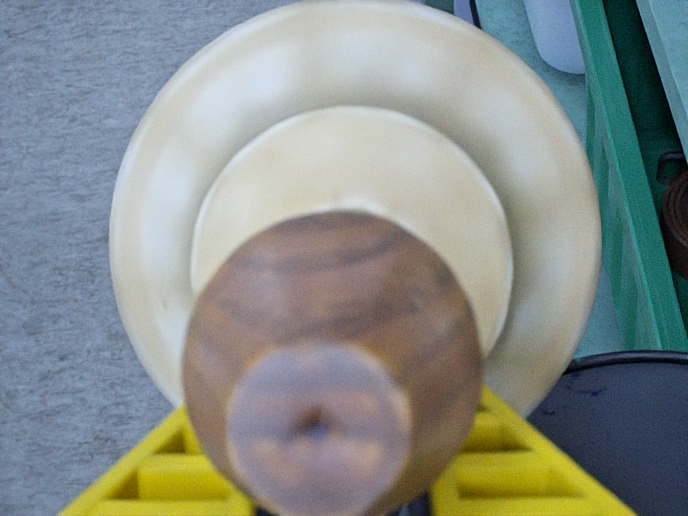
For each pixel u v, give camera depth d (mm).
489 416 156
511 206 228
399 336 111
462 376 119
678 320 750
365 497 104
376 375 103
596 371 286
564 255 250
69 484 1536
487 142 234
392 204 202
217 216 208
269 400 103
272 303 113
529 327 245
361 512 104
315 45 247
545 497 147
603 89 846
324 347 103
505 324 228
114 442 1562
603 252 1023
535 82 254
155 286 250
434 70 244
